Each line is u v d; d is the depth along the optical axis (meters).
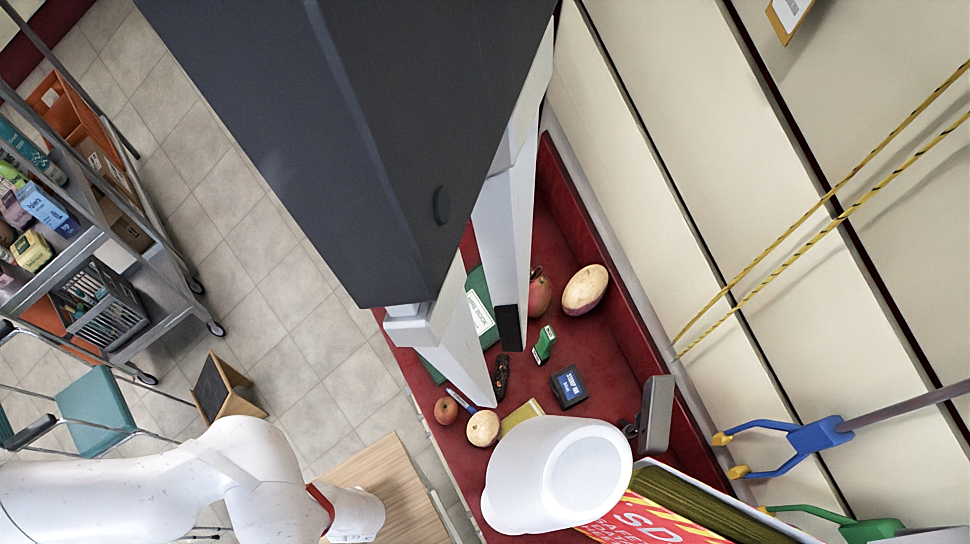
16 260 1.118
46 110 1.433
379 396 1.531
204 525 1.758
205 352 1.691
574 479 0.265
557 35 0.420
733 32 0.279
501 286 0.129
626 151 0.403
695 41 0.302
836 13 0.229
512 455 0.304
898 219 0.244
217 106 0.055
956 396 0.241
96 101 1.716
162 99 1.646
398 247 0.066
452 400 0.570
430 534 0.666
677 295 0.424
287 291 1.586
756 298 0.346
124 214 1.388
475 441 0.574
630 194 0.422
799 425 0.342
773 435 0.394
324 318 1.559
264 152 0.059
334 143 0.051
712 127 0.317
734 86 0.291
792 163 0.280
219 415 1.473
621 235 0.461
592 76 0.402
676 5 0.303
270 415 1.644
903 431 0.292
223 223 1.627
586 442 0.254
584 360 0.581
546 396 0.596
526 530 0.370
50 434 1.911
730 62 0.287
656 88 0.346
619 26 0.352
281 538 0.318
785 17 0.237
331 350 1.562
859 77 0.232
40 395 1.284
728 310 0.376
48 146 1.392
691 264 0.391
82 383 1.283
